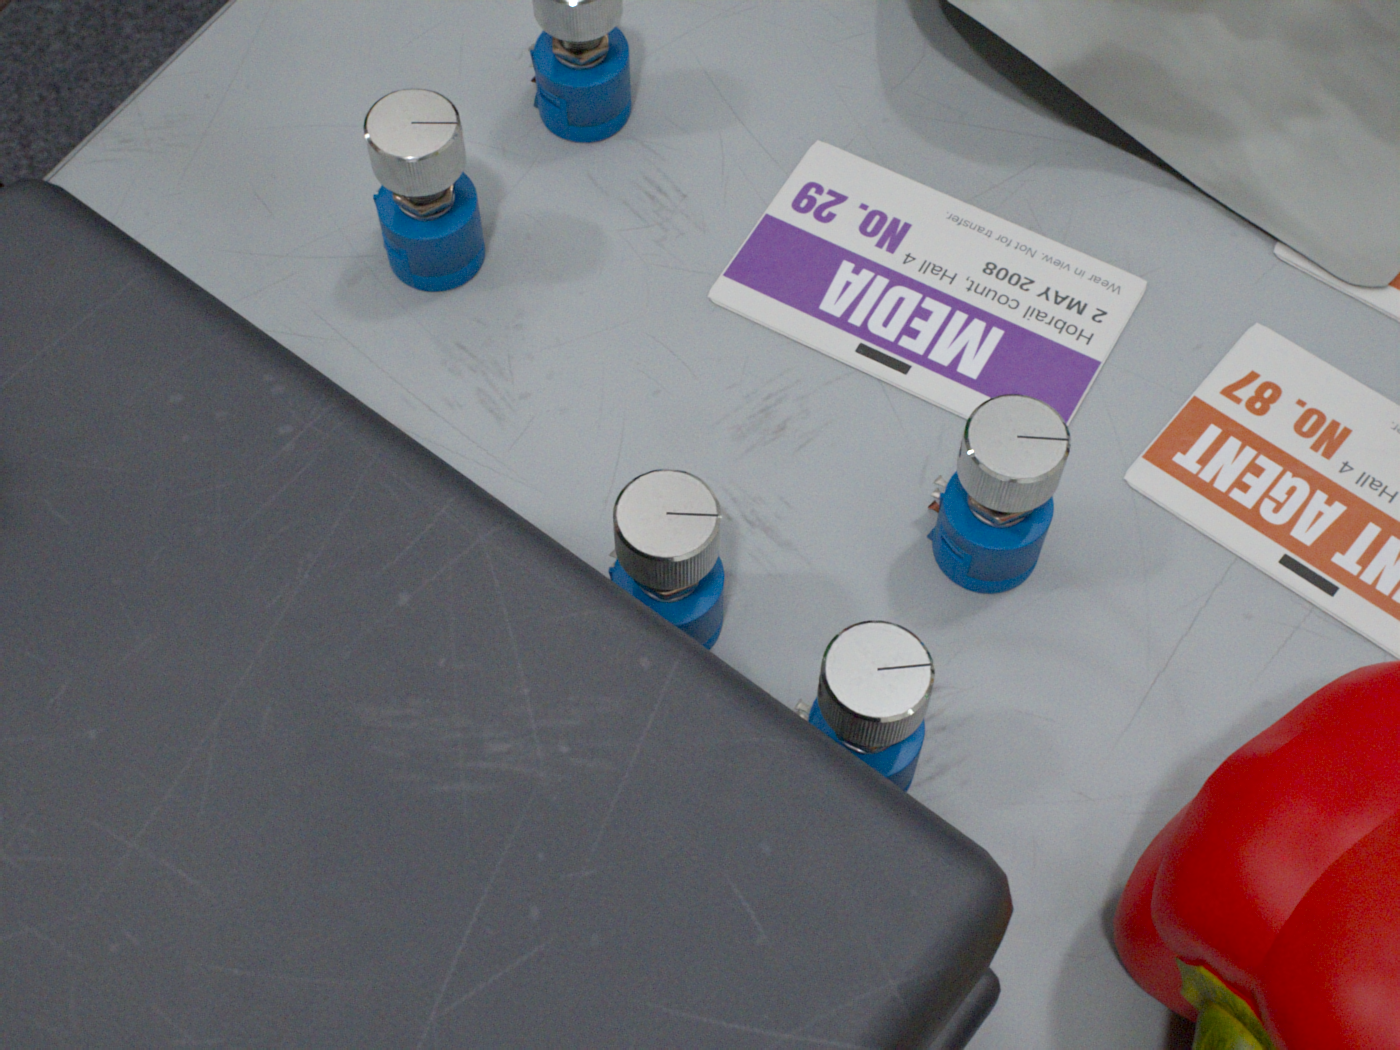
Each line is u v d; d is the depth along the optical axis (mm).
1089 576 388
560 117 437
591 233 431
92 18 1431
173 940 230
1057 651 380
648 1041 224
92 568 254
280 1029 225
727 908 232
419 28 461
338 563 255
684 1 465
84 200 434
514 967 228
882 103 450
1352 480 399
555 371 412
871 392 410
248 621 251
